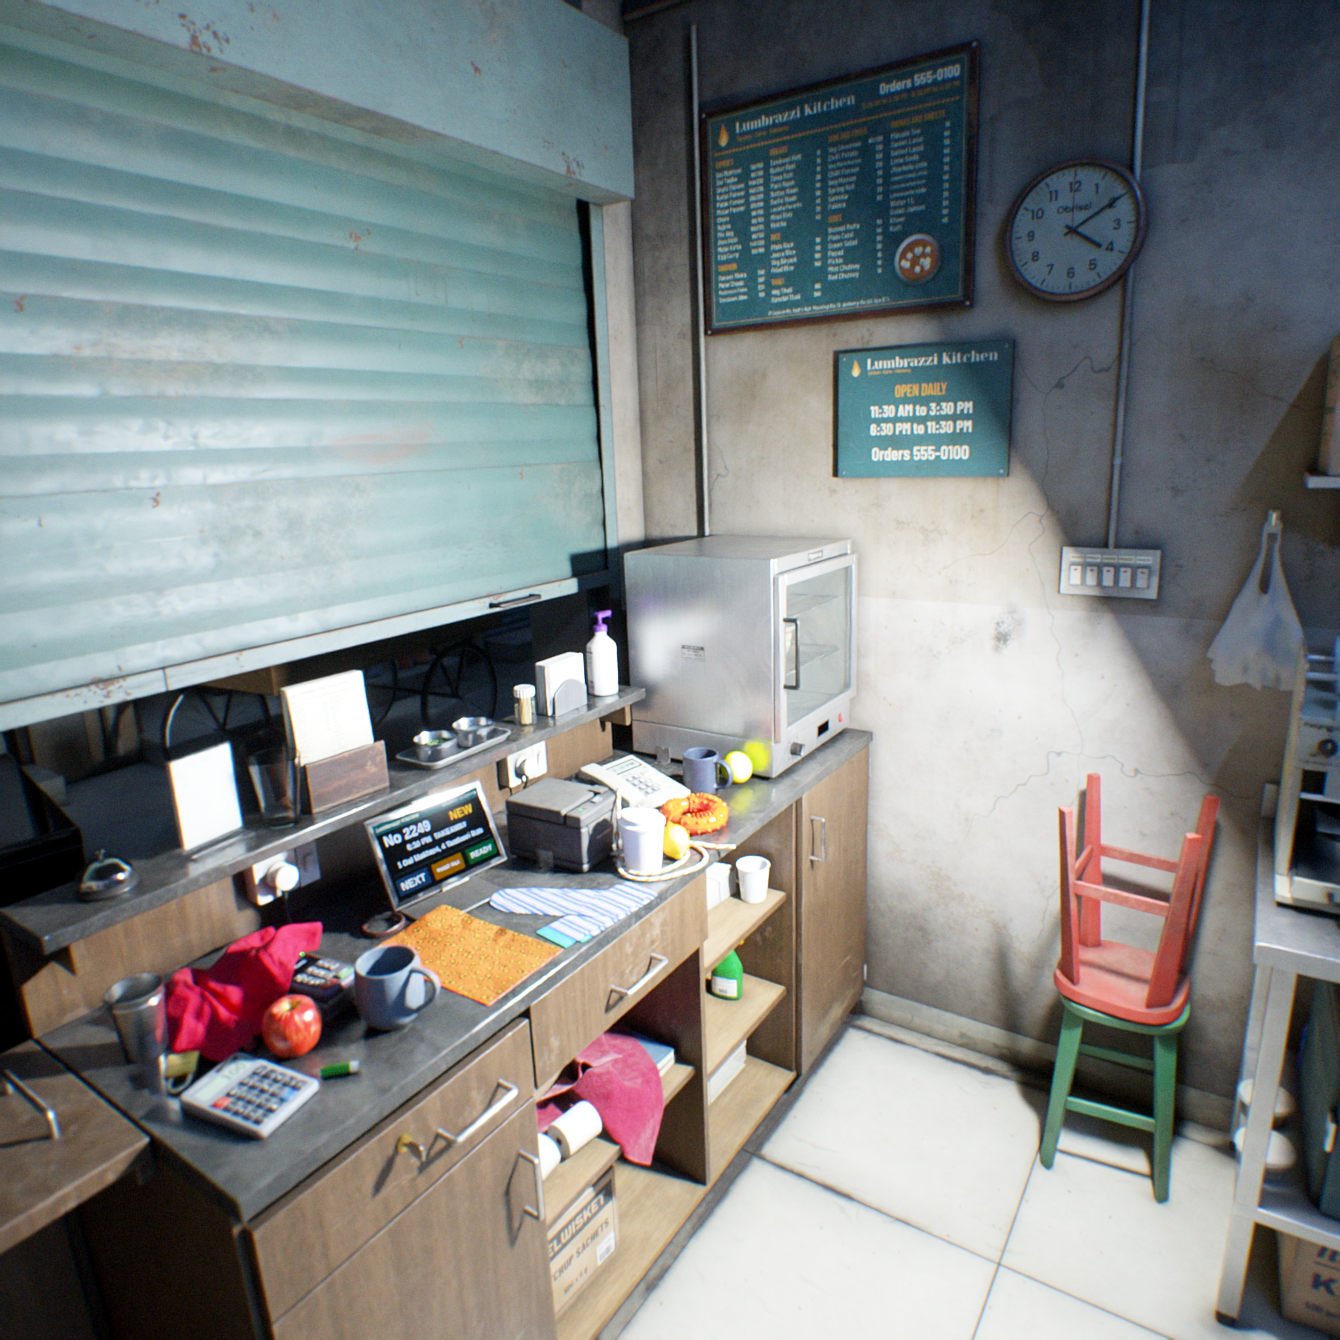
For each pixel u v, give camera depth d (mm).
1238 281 1803
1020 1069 2437
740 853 2267
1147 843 2141
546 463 2282
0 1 1150
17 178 1287
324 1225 1071
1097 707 2140
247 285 1597
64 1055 1218
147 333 1451
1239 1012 2101
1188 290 1855
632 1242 1834
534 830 1743
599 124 2130
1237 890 2049
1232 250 1797
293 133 1654
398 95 1651
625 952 1566
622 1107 1744
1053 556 2124
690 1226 1981
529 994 1348
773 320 2369
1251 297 1797
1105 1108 2013
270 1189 996
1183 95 1783
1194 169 1803
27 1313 1257
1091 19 1842
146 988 1240
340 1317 1104
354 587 1823
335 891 1672
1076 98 1890
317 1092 1136
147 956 1384
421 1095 1202
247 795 4676
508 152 1897
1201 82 1762
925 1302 1776
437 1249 1241
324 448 1747
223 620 1599
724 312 2444
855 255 2211
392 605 1910
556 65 1988
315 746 1554
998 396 2097
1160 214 1853
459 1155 1260
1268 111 1713
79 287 1367
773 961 2282
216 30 1360
